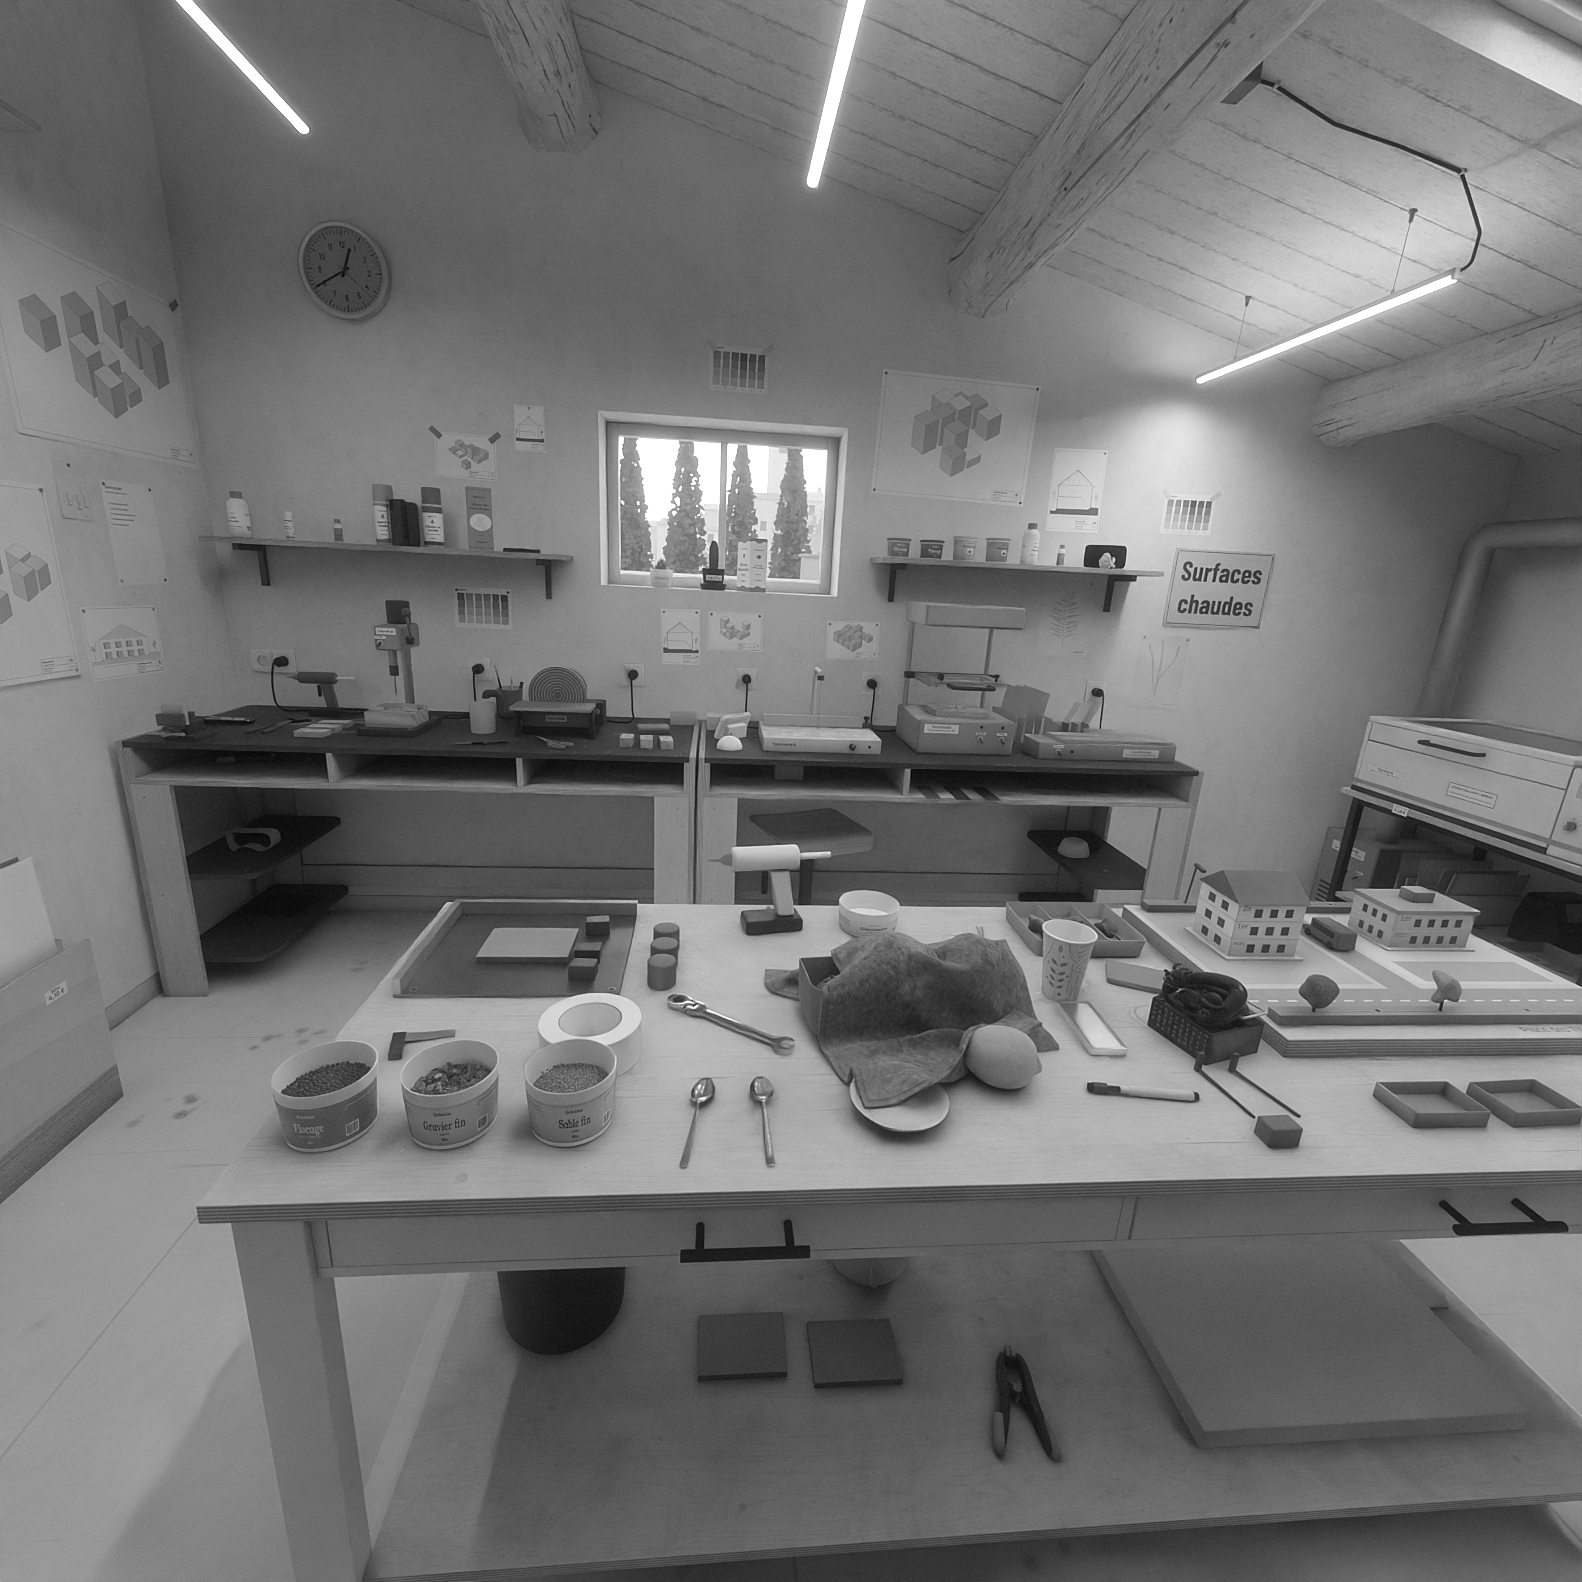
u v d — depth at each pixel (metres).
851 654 2.984
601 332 2.609
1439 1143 0.895
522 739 2.501
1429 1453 1.124
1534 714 2.919
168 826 2.299
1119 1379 1.206
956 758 2.545
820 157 1.760
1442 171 1.750
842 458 2.869
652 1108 0.886
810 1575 1.107
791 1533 0.991
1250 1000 1.135
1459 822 2.521
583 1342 1.210
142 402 2.332
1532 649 2.932
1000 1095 0.940
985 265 2.389
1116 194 1.863
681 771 2.648
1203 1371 1.189
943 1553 1.140
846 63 1.440
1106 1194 0.816
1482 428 2.862
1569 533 2.619
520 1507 1.004
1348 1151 0.874
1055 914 1.448
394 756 2.655
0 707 1.894
